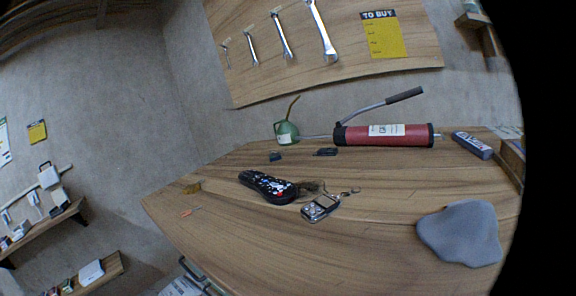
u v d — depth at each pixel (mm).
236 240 228
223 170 571
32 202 432
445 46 177
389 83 394
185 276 1037
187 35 926
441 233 78
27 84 370
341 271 127
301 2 434
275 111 756
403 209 156
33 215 428
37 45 341
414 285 66
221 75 882
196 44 907
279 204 275
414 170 211
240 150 790
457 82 194
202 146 1309
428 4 139
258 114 828
